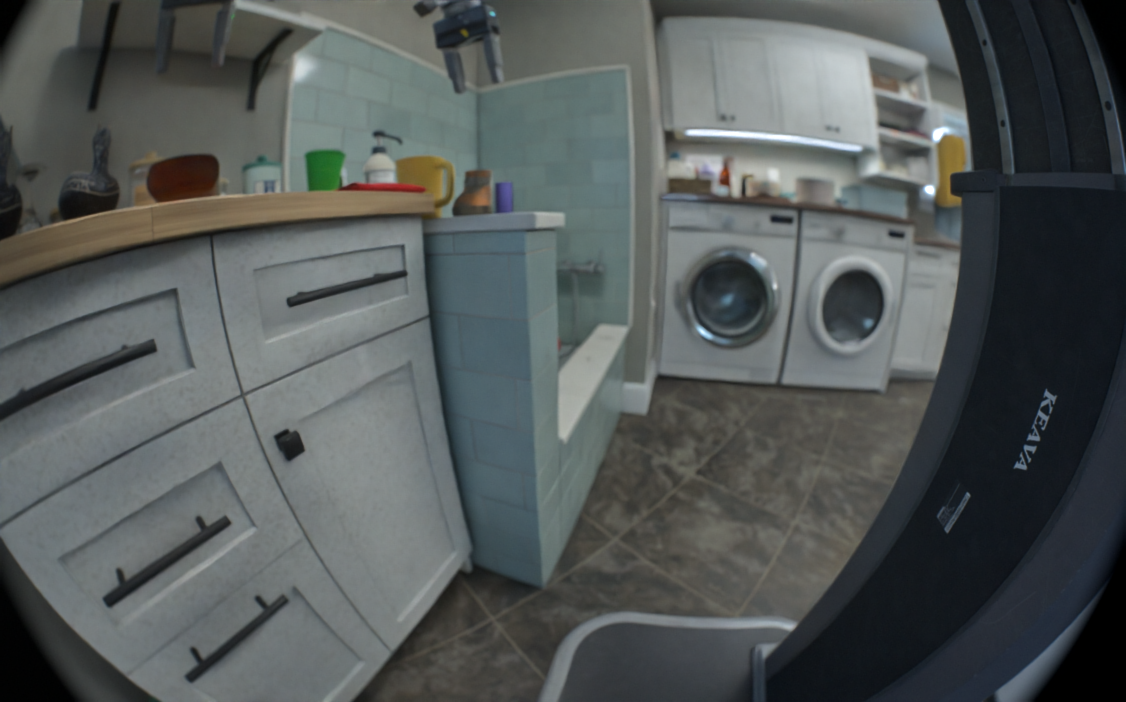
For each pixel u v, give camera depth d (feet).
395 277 1.484
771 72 5.124
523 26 4.185
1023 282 0.243
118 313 0.454
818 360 5.092
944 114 4.071
